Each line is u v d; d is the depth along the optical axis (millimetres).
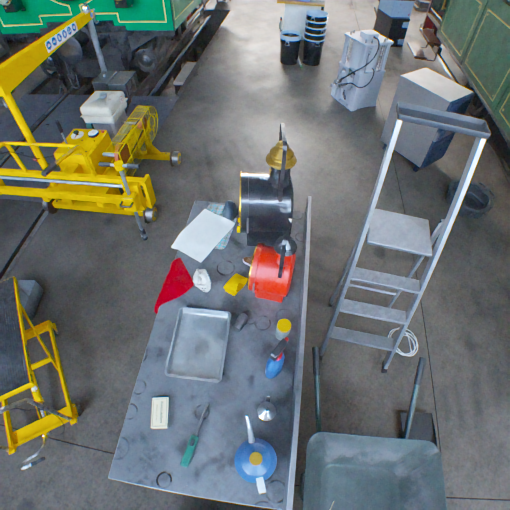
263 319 1470
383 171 1492
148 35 3768
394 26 5380
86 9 2531
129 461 1114
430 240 1708
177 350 1373
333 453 1495
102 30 3755
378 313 1950
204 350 1377
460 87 2945
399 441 1403
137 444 1150
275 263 1334
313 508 1355
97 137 2533
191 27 6266
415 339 2317
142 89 4637
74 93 4604
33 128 3893
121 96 2671
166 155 3307
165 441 1161
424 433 1920
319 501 1441
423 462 1408
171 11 3524
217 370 1328
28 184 3250
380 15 5605
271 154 1327
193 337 1410
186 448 1132
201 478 1091
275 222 1477
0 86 1847
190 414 1223
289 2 4599
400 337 1991
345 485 1484
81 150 2066
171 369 1324
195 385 1290
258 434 1186
